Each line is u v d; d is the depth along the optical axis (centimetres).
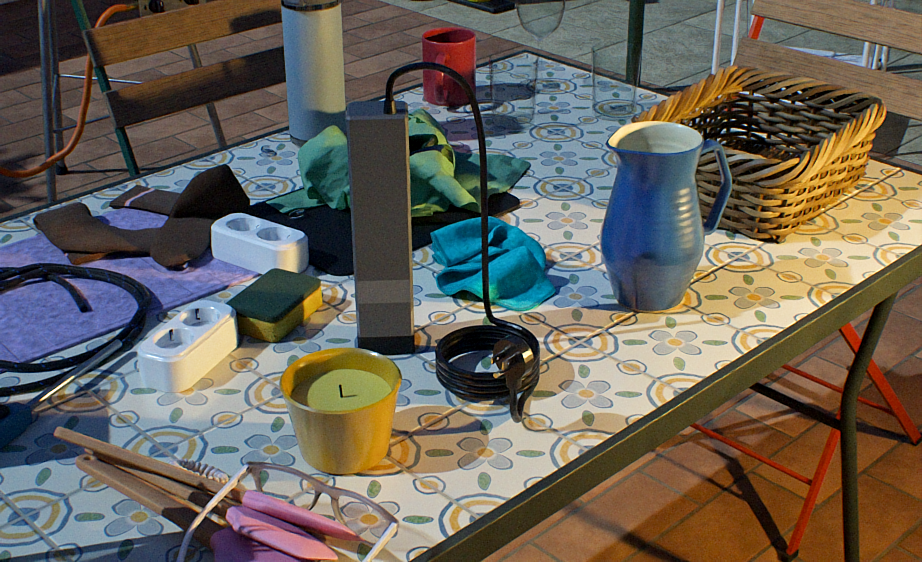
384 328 130.2
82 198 166.7
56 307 140.5
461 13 494.7
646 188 131.6
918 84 205.9
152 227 157.9
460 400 124.2
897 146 373.4
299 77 174.1
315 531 104.4
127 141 207.5
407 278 127.7
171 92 211.9
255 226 151.6
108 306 140.6
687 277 136.5
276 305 134.4
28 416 120.0
